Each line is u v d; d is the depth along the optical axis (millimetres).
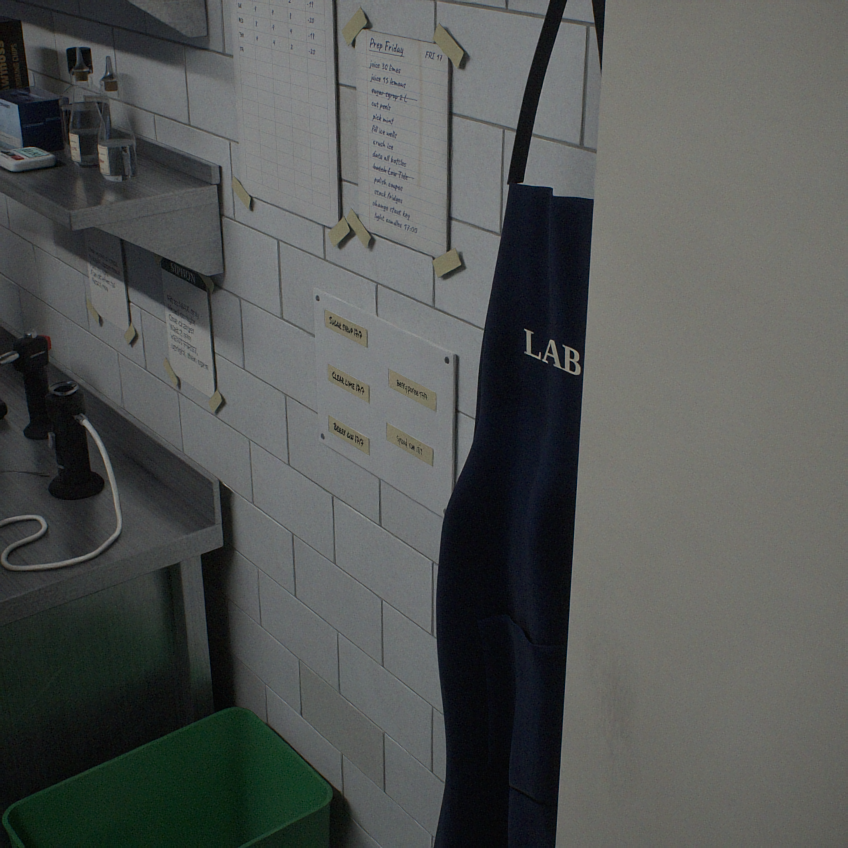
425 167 1264
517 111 1145
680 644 858
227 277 1669
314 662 1768
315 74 1372
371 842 1777
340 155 1386
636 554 869
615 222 801
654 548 853
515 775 1318
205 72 1571
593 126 1077
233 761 1957
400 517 1488
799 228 693
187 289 1758
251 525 1811
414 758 1618
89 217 1512
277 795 1904
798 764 801
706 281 755
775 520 762
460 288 1281
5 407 2137
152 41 1659
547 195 1059
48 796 1762
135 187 1590
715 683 841
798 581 761
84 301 2084
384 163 1316
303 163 1438
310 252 1489
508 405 1177
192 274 1733
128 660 1874
